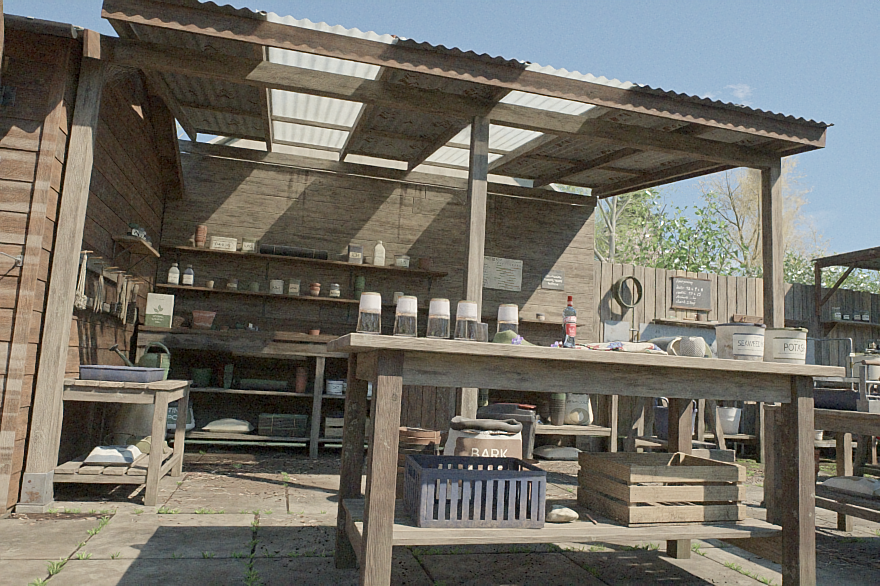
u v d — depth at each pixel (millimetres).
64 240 2697
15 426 2448
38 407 2599
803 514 1878
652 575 2189
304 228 5320
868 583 2197
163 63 2897
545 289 5844
